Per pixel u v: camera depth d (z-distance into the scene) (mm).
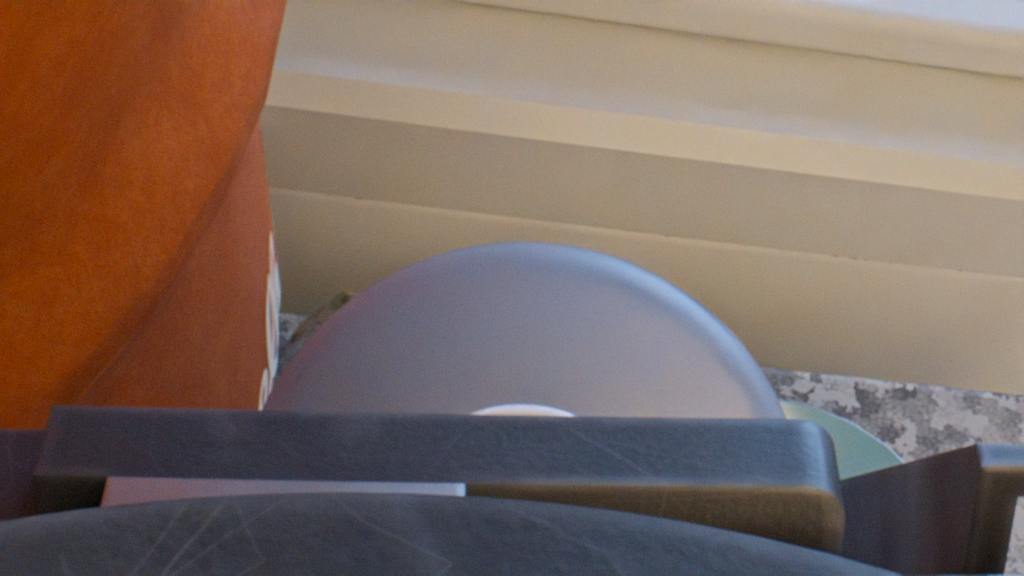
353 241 750
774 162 725
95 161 272
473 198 732
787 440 153
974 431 708
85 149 267
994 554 165
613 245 756
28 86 243
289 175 719
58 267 273
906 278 778
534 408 226
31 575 51
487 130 705
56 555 52
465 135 705
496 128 705
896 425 702
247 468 144
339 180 722
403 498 54
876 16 732
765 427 154
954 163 736
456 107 702
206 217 300
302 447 146
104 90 263
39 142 254
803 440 153
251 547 53
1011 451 162
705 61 733
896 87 747
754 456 151
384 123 699
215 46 298
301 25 700
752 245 759
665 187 731
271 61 315
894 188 736
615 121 712
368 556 53
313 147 708
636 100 717
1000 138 746
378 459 146
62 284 274
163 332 322
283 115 694
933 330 805
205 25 296
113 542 52
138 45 269
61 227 271
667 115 716
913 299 789
